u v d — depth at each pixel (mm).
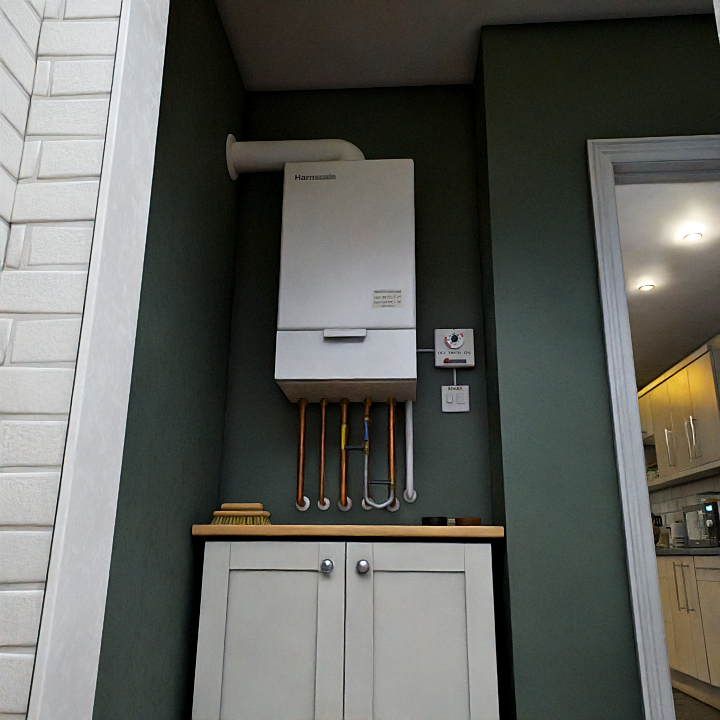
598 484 1771
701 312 4712
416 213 2332
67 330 949
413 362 1882
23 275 976
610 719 1619
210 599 1773
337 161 2079
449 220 2316
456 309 2224
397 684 1695
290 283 1973
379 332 1913
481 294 2233
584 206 1997
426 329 2211
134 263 1091
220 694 1708
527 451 1807
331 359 1900
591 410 1826
